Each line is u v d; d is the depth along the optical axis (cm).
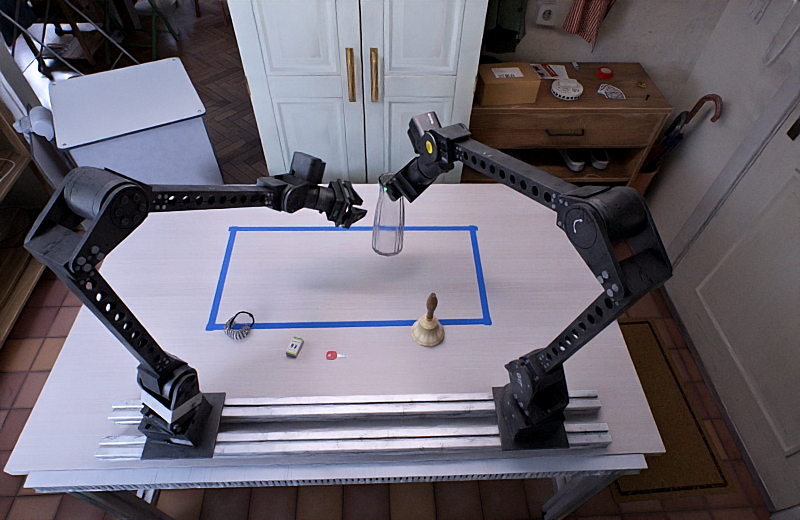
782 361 157.9
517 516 162.3
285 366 110.7
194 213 141.6
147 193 64.7
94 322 116.7
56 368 108.6
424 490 166.9
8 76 186.8
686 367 200.7
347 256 132.6
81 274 57.3
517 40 162.9
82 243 56.0
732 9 176.1
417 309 122.0
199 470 95.7
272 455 96.3
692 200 201.4
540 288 127.4
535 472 97.5
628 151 199.8
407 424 102.8
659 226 225.6
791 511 154.6
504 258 133.8
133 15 365.8
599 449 100.4
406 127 153.7
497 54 189.0
